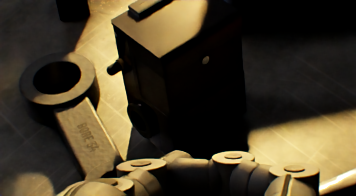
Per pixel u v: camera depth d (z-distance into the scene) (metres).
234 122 0.559
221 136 0.551
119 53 0.517
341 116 0.554
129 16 0.502
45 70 0.591
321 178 0.517
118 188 0.235
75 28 0.650
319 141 0.539
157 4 0.505
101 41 0.635
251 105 0.570
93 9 0.666
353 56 0.596
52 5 0.676
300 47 0.608
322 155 0.530
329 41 0.610
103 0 0.673
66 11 0.654
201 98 0.515
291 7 0.623
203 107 0.518
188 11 0.500
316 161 0.527
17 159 0.554
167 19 0.496
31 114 0.576
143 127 0.550
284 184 0.252
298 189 0.254
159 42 0.481
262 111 0.564
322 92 0.572
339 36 0.613
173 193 0.289
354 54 0.597
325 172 0.520
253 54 0.608
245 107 0.550
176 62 0.478
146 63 0.489
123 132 0.563
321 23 0.626
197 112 0.517
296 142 0.541
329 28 0.621
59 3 0.647
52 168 0.545
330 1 0.626
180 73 0.488
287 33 0.621
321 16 0.632
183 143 0.524
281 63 0.598
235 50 0.513
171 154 0.303
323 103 0.564
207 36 0.485
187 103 0.508
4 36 0.652
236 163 0.282
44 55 0.630
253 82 0.586
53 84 0.603
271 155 0.535
